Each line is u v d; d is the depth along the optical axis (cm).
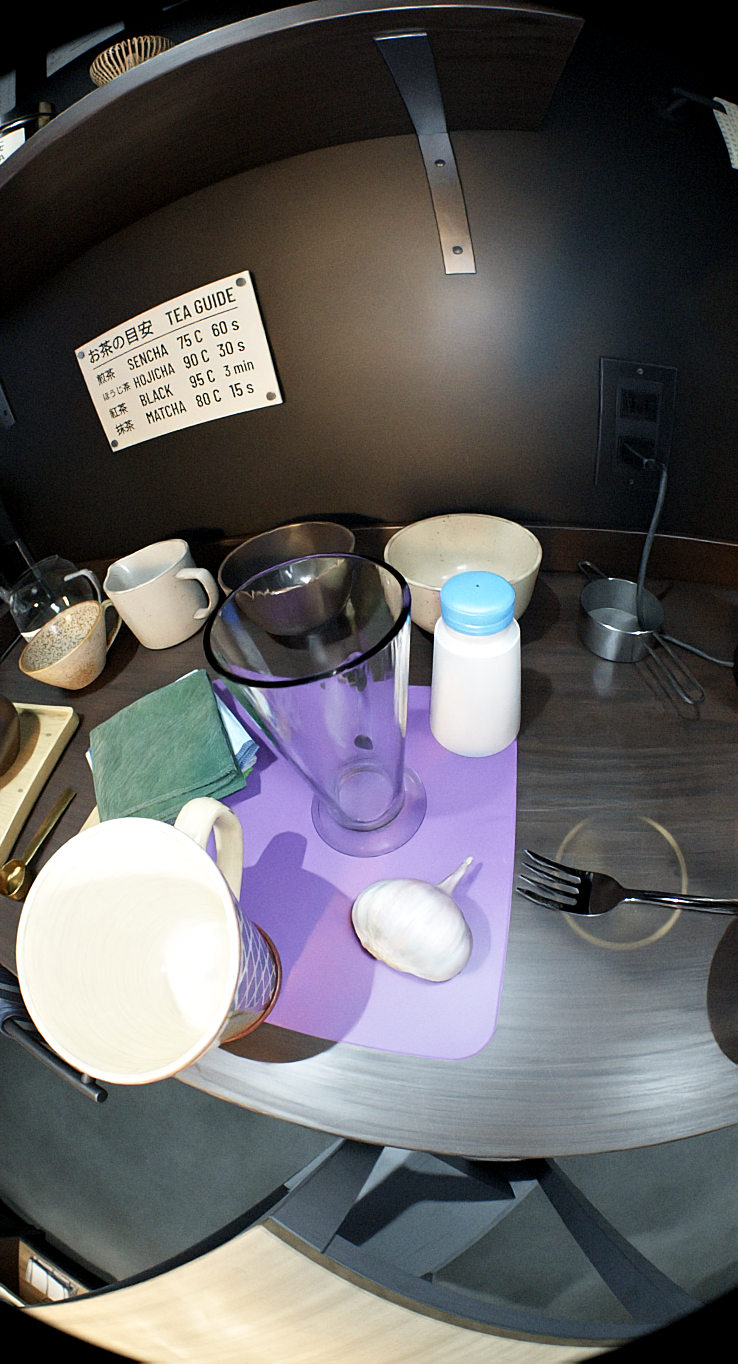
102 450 39.2
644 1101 11.1
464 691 23.4
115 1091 67.0
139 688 38.1
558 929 18.9
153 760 27.9
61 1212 31.3
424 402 31.5
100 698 38.3
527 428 31.0
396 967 17.1
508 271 21.2
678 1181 30.1
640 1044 13.4
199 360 30.0
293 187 17.6
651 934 17.2
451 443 33.8
